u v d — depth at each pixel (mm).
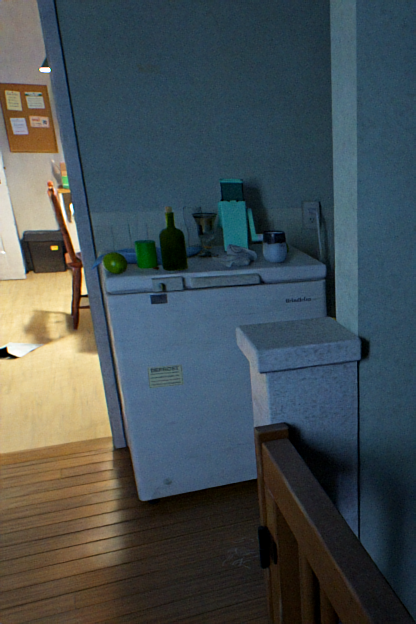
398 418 877
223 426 2312
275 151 2592
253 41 2416
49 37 2127
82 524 2200
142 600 1858
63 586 1904
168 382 2165
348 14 685
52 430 2861
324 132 2651
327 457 842
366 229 758
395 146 737
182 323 2116
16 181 5635
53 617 1783
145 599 1862
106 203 2391
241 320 2201
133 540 2124
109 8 2186
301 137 2618
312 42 2508
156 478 2269
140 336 2072
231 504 2344
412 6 690
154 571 1980
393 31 691
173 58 2321
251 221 2393
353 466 866
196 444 2290
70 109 2223
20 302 4852
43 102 5507
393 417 872
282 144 2595
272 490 743
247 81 2455
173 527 2200
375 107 711
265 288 2199
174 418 2220
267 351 741
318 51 2530
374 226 761
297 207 2713
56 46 2143
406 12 690
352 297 801
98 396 3231
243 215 2363
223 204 2331
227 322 2182
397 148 739
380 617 493
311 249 2803
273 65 2476
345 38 702
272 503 756
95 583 1920
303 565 705
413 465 918
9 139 5491
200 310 2127
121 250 2369
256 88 2478
